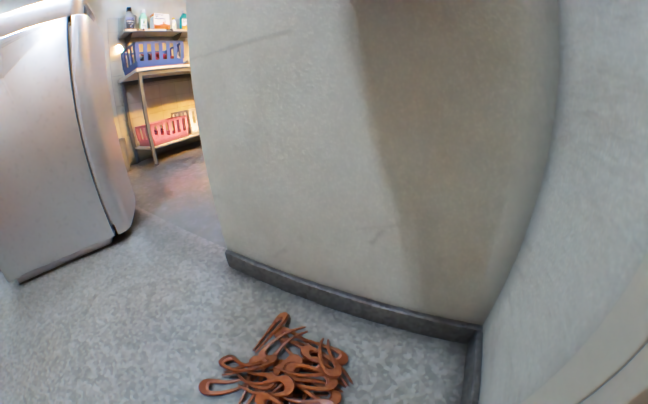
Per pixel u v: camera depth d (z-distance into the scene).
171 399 0.298
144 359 0.363
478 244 0.322
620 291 0.076
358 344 0.427
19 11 0.248
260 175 0.471
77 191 0.604
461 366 0.345
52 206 0.538
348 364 0.388
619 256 0.085
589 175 0.136
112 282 0.564
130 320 0.450
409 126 0.308
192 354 0.396
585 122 0.141
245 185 0.503
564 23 0.146
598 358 0.068
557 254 0.178
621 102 0.086
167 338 0.423
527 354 0.175
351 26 0.284
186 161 1.837
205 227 0.866
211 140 0.501
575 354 0.092
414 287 0.407
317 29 0.306
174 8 1.940
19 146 0.404
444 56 0.249
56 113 0.484
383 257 0.413
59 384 0.236
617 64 0.081
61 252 0.582
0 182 0.365
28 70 0.358
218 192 0.561
